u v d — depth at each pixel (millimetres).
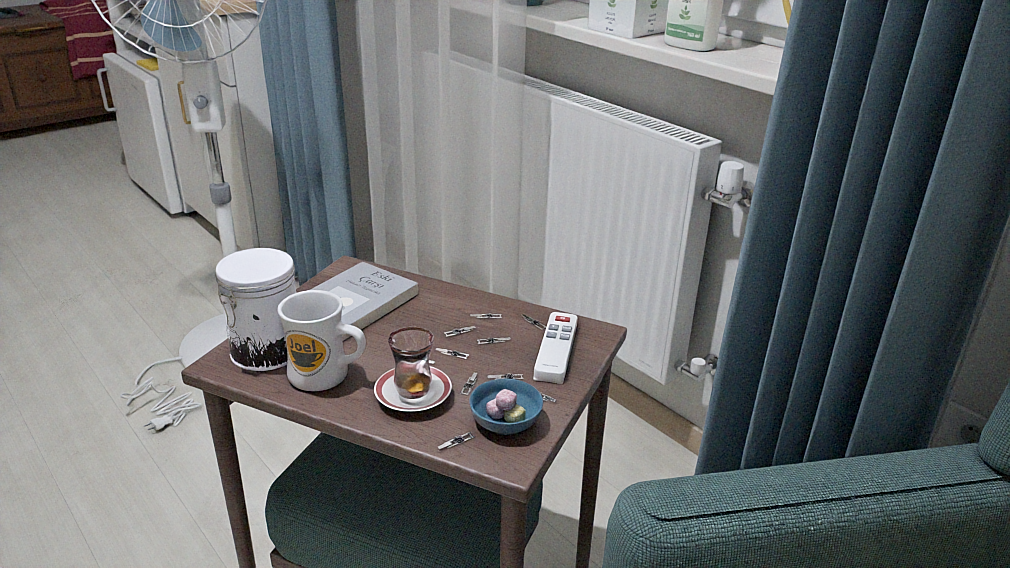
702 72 1469
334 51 2111
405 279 1398
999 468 976
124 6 2985
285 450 1896
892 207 1011
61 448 1882
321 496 1284
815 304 1112
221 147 2454
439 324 1316
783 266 1226
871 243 1025
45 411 1997
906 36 947
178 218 2974
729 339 1264
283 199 2431
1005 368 1316
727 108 1570
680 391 1913
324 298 1162
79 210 3011
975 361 1350
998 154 956
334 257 2318
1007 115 930
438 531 1227
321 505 1268
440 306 1365
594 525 1717
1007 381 1320
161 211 3022
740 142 1571
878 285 1077
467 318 1334
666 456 1912
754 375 1327
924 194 1034
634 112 1705
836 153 1061
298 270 2492
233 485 1303
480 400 1118
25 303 2433
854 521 934
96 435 1925
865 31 982
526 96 1860
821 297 1109
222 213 2052
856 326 1096
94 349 2233
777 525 920
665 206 1643
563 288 1973
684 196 1598
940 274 1017
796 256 1120
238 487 1312
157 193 2982
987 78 884
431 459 1041
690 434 1913
